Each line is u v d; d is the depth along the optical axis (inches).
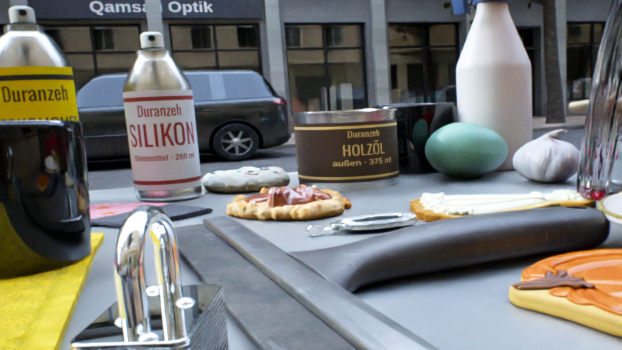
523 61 23.03
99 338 5.00
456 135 20.61
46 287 9.98
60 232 10.99
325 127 19.80
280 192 15.63
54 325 8.18
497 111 22.75
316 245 12.64
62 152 10.88
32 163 10.45
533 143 19.64
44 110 18.07
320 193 16.20
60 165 10.86
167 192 19.19
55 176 10.78
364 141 19.82
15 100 17.82
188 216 16.40
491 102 22.69
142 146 18.99
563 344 7.16
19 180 10.36
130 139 19.29
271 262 9.91
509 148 23.08
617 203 12.48
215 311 5.89
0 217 10.31
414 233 10.03
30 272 10.73
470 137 20.53
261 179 20.51
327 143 19.87
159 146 18.92
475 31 22.93
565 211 11.11
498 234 10.23
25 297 9.49
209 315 5.65
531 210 11.10
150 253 12.59
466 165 20.64
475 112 22.88
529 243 10.45
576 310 7.75
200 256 11.03
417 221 14.61
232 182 20.47
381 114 20.03
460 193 18.48
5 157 10.20
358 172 19.93
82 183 11.46
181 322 5.29
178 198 19.35
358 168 19.91
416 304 8.77
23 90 17.80
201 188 20.26
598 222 11.08
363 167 19.94
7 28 18.16
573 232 10.81
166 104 18.81
